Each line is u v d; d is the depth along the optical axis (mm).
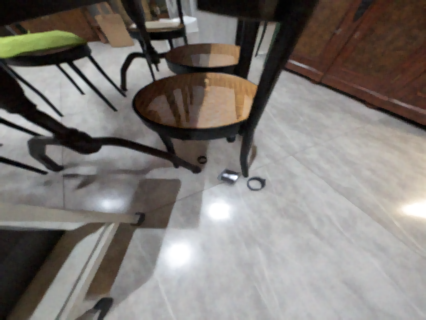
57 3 428
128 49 2048
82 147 502
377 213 657
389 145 916
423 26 796
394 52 923
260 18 178
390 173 788
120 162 831
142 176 774
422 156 862
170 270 530
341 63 1162
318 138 954
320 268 535
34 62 727
